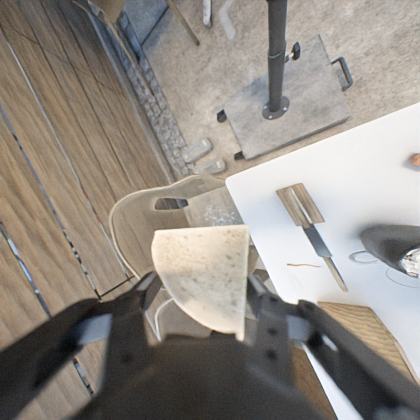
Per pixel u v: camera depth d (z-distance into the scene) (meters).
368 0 0.532
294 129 0.692
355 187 0.219
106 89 0.986
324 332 0.053
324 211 0.248
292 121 0.688
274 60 0.424
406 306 0.228
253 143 0.805
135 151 1.001
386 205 0.207
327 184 0.236
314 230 0.088
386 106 0.579
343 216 0.237
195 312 0.083
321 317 0.059
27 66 0.632
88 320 0.055
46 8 0.823
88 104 0.821
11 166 0.482
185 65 0.959
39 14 0.773
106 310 0.061
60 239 0.517
